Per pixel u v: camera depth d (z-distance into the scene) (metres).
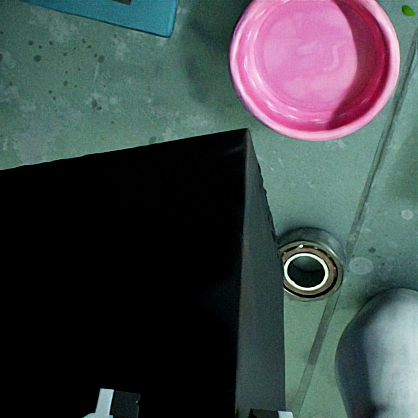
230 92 0.655
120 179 0.440
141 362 0.323
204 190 0.412
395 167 0.654
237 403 0.297
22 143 0.720
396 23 0.601
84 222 0.414
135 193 0.425
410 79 0.618
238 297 0.341
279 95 0.638
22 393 0.325
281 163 0.675
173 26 0.635
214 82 0.654
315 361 0.761
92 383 0.320
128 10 0.629
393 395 0.584
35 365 0.337
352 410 0.603
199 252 0.372
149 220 0.402
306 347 0.756
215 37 0.637
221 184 0.413
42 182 0.457
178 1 0.630
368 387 0.598
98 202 0.426
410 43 0.606
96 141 0.703
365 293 0.715
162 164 0.442
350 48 0.609
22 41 0.674
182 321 0.337
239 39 0.603
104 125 0.694
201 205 0.402
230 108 0.662
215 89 0.657
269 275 0.441
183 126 0.678
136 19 0.631
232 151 0.436
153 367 0.320
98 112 0.689
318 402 0.783
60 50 0.670
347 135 0.651
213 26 0.633
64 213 0.425
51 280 0.381
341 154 0.659
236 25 0.598
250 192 0.418
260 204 0.450
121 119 0.688
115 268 0.377
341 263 0.680
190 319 0.337
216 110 0.665
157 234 0.391
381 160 0.654
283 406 0.415
